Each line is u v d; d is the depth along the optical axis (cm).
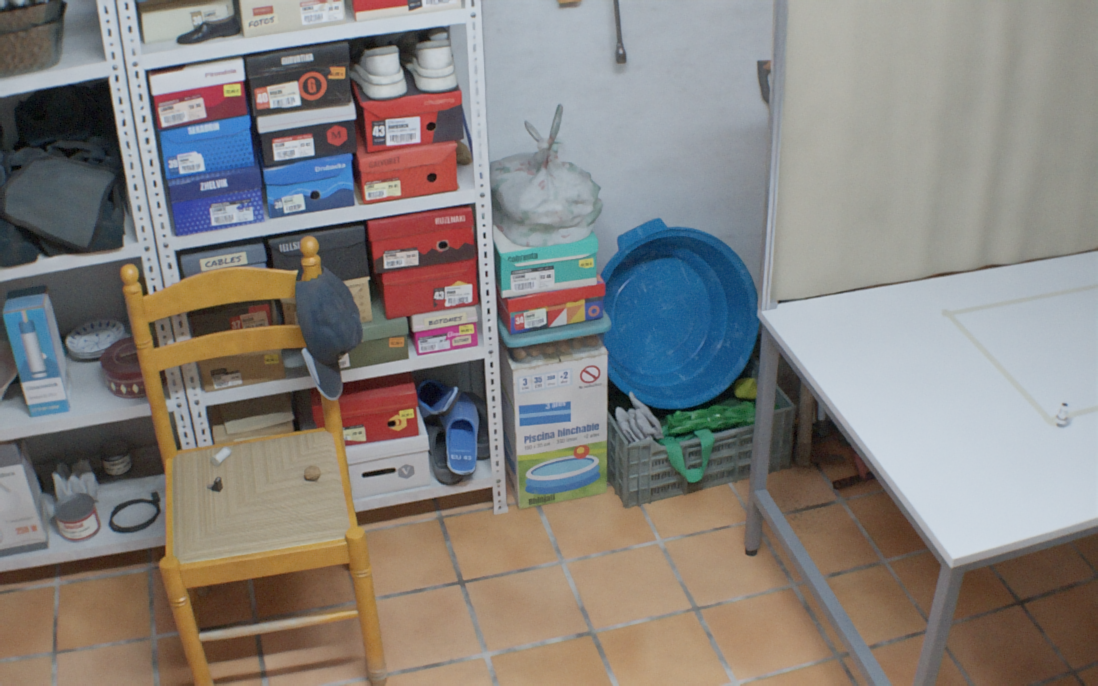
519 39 309.5
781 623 294.4
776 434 337.1
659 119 331.3
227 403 311.8
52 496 321.9
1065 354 259.9
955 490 223.4
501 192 300.6
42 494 322.6
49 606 303.7
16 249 258.9
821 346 265.6
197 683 267.8
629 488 328.8
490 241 289.8
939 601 216.9
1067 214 291.2
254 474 276.3
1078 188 287.8
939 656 223.8
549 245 297.3
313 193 277.2
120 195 272.6
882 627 291.1
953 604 216.5
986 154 275.4
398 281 290.2
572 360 313.0
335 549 257.7
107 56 243.3
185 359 273.8
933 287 285.3
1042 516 215.7
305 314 266.1
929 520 216.8
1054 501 219.0
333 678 283.8
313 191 276.9
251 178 265.7
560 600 304.4
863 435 238.7
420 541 324.1
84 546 304.7
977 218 284.2
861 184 271.1
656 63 322.5
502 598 305.5
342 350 271.4
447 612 301.9
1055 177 284.5
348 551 258.9
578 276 304.2
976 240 287.5
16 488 292.2
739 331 347.4
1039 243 293.9
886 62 256.6
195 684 268.6
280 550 255.8
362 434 311.0
